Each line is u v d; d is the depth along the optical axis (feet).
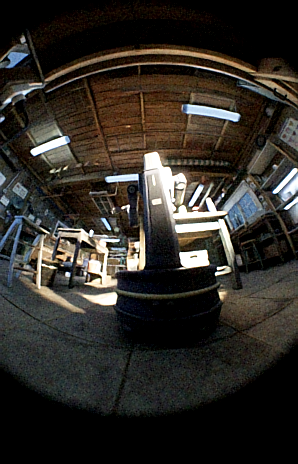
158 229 1.644
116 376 0.282
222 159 7.817
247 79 0.620
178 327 0.709
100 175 9.246
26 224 2.498
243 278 3.301
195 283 0.955
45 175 9.554
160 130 6.411
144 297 0.938
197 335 0.660
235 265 2.405
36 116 4.659
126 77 3.383
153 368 0.359
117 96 4.573
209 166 8.331
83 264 15.865
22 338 0.347
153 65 3.112
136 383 0.232
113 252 29.148
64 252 11.484
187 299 0.858
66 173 9.606
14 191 6.774
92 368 0.322
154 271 1.071
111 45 0.571
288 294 0.584
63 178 9.920
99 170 9.548
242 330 0.507
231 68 0.592
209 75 3.036
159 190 2.073
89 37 0.445
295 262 1.722
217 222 3.380
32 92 3.300
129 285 1.162
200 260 3.104
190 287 0.929
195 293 0.852
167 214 1.749
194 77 3.065
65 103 4.484
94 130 6.363
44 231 2.986
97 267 7.057
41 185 9.961
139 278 1.089
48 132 5.883
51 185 9.631
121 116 5.644
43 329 0.604
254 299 1.056
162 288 0.968
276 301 0.637
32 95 3.449
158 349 0.588
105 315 1.444
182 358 0.422
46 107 4.034
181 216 3.445
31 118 4.656
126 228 20.549
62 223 13.570
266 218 3.920
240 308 0.985
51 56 0.526
